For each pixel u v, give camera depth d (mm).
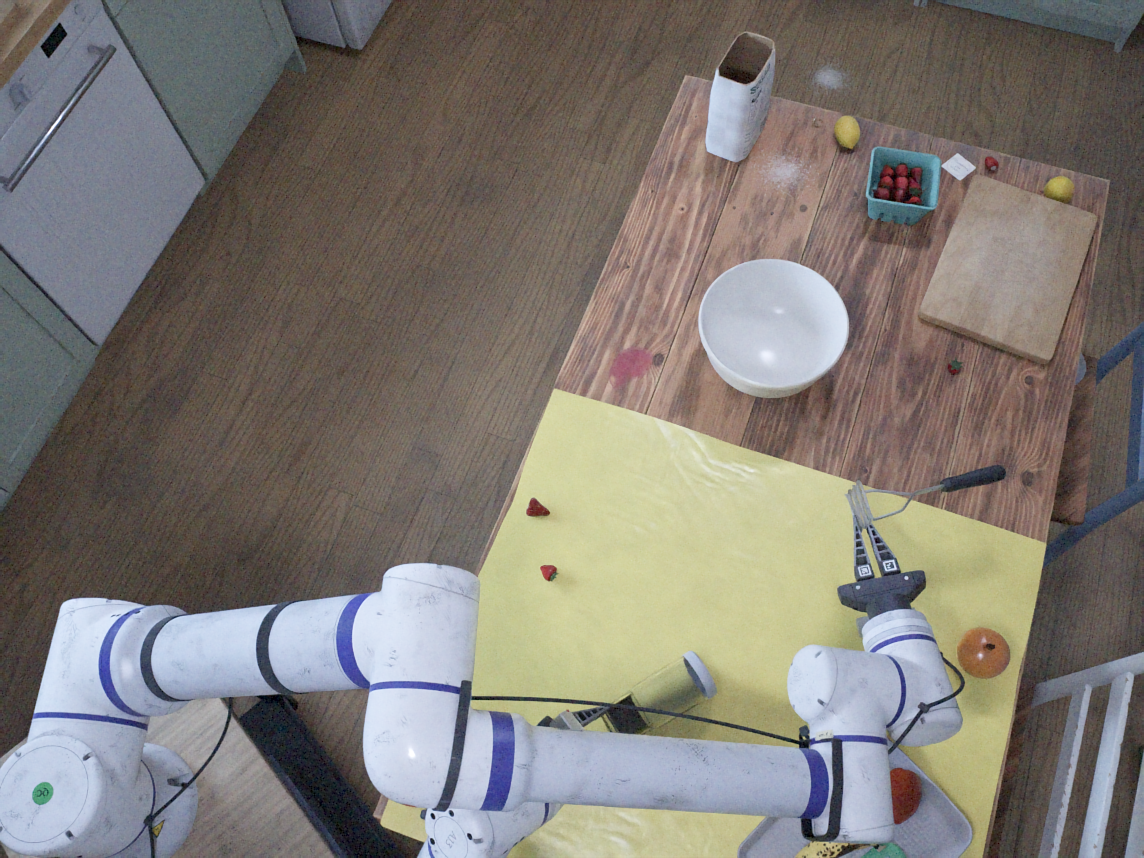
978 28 3154
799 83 3087
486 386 2681
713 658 1598
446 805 1095
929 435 1748
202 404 2696
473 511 2530
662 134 2061
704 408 1789
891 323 1847
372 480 2578
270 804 1567
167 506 2572
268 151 3064
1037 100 3019
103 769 1341
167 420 2680
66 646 1408
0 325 2302
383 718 1096
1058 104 3009
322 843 1539
